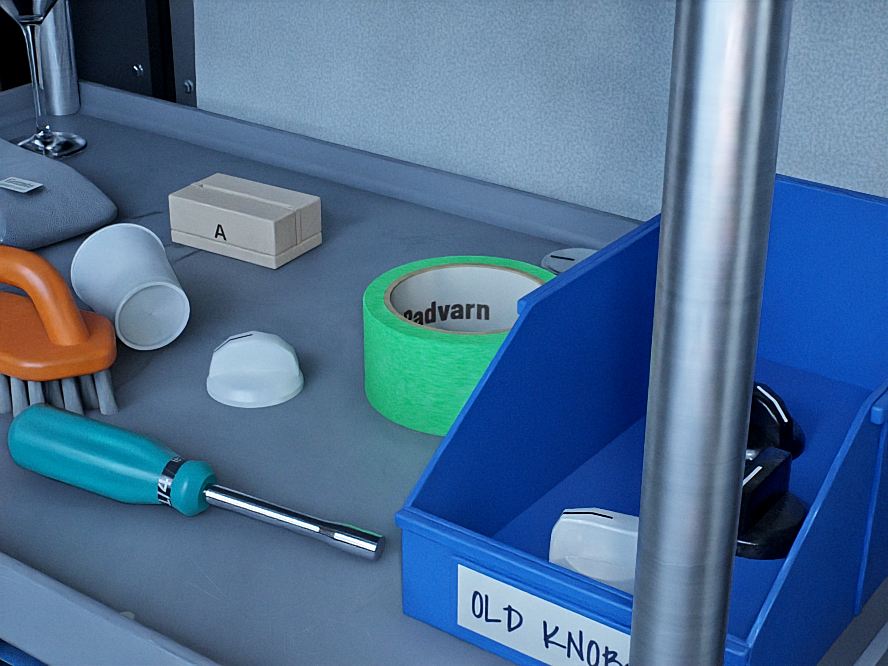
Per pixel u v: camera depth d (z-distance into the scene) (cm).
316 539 62.5
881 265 70.4
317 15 103.2
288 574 60.2
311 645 56.2
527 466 62.5
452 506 58.4
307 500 65.1
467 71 97.6
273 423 71.1
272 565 60.8
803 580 51.2
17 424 65.2
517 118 96.5
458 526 54.7
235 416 71.7
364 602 58.6
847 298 72.0
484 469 59.6
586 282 62.5
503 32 95.1
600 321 64.5
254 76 108.2
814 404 71.7
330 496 65.4
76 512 64.2
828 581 53.6
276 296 83.8
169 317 77.5
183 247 90.0
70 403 71.1
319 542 62.3
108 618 54.0
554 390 62.7
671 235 34.7
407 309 75.2
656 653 39.2
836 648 56.1
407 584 57.2
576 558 58.5
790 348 74.8
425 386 69.3
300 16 104.1
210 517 63.9
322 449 69.0
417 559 56.4
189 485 62.7
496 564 53.3
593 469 66.4
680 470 36.8
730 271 34.4
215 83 110.7
